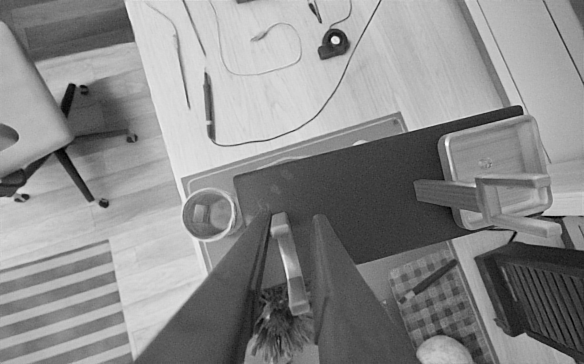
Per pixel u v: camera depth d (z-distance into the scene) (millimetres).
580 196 233
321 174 143
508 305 456
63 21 1267
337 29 516
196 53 501
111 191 1175
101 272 1121
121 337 1092
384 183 145
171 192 1196
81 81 1233
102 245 1136
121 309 1109
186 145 475
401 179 146
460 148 144
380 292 464
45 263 1108
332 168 143
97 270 1120
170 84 488
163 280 1141
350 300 58
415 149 146
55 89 1218
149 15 504
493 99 541
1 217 1123
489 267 463
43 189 1152
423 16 555
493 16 455
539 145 140
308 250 144
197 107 486
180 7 512
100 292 1109
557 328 393
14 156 725
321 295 64
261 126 491
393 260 474
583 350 362
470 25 557
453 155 144
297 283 91
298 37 523
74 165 1177
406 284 468
